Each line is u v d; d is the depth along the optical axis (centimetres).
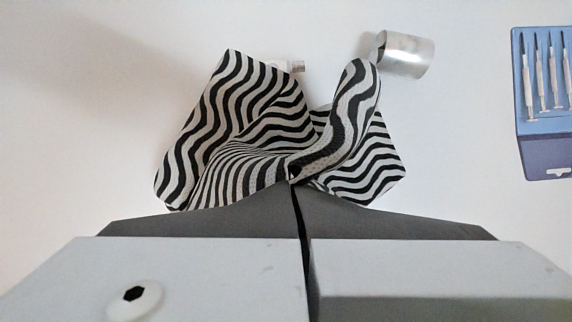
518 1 27.3
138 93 23.6
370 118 14.1
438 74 26.6
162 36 23.7
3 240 22.8
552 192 28.3
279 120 23.4
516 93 27.4
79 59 23.0
